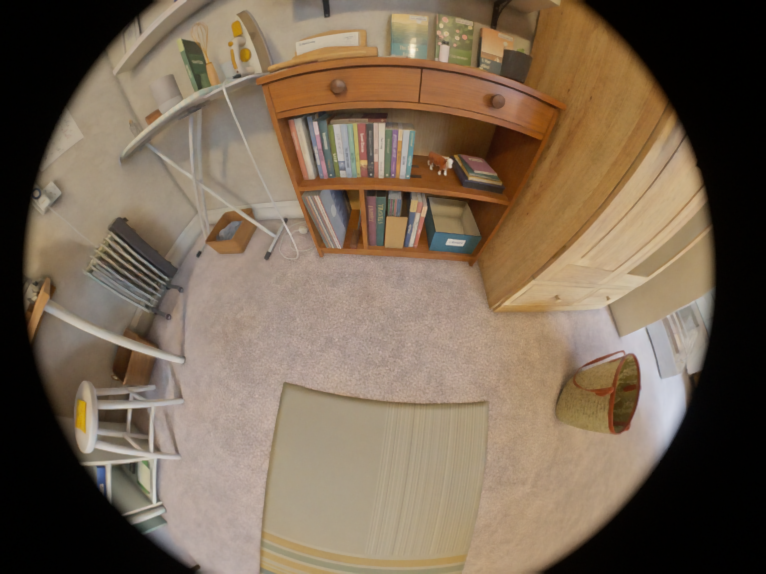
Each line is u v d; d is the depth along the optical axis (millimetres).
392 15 263
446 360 667
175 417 469
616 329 587
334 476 429
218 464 394
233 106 538
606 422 203
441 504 339
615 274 380
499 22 203
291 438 506
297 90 325
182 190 929
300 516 315
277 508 324
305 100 351
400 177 603
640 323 408
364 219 727
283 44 349
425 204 681
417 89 315
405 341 721
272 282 894
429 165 677
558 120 282
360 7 248
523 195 530
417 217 729
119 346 468
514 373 599
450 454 457
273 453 463
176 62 258
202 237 1145
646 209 149
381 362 678
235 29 185
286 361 680
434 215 1015
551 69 213
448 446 476
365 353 700
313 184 609
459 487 372
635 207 166
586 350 577
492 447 446
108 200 394
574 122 231
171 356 562
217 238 962
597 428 227
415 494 377
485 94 286
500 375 605
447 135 637
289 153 504
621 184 158
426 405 574
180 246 991
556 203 376
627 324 507
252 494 345
